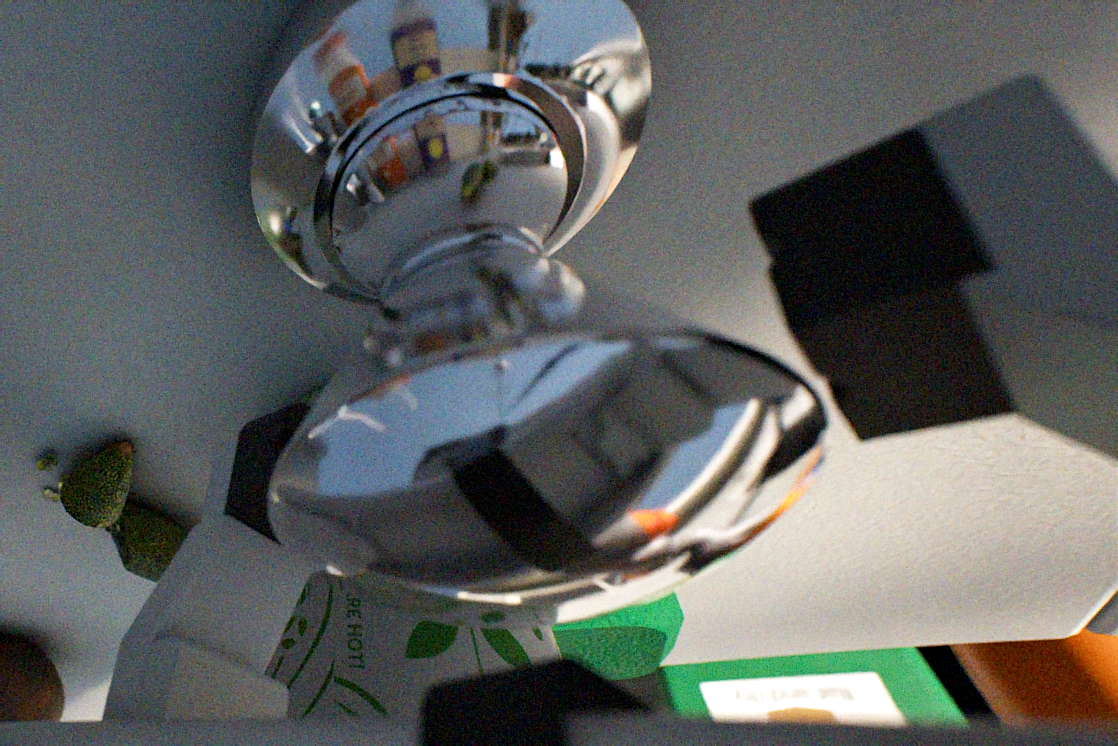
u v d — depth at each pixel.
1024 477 0.189
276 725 0.061
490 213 0.086
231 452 0.102
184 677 0.087
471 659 0.121
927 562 0.228
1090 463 0.183
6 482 0.220
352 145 0.098
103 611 0.305
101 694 0.414
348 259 0.108
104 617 0.311
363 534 0.068
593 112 0.095
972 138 0.050
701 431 0.056
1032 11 0.103
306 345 0.162
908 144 0.053
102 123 0.120
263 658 0.102
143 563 0.217
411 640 0.124
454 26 0.089
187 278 0.147
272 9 0.104
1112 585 0.232
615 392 0.054
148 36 0.108
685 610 0.269
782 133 0.116
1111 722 0.508
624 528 0.060
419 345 0.061
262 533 0.099
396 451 0.061
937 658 1.725
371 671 0.122
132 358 0.169
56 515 0.236
